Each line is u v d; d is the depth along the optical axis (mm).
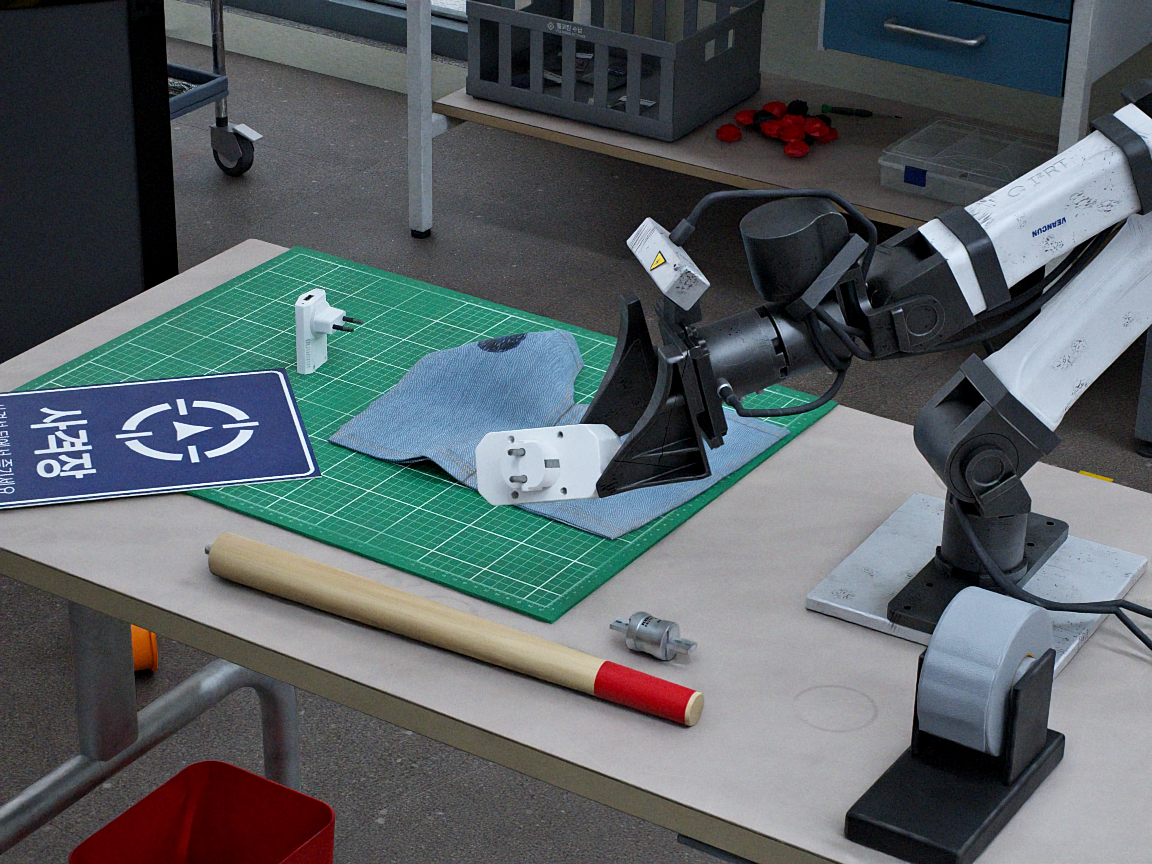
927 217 4032
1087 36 3684
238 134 4695
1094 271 1942
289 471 2181
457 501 2144
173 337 2412
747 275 4374
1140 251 1919
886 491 2181
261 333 2424
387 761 3091
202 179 4708
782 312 1878
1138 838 1754
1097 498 2177
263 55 5286
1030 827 1763
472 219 4567
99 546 2075
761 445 2236
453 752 3111
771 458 2229
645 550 2081
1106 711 1891
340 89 5140
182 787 2650
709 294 4302
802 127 4261
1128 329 1939
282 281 2529
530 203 4637
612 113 4322
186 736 3130
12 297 3629
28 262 3614
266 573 1996
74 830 2959
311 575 1982
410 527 2104
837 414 2306
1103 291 1925
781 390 2338
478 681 1910
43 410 2272
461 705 1882
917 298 1866
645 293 4301
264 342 2407
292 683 1945
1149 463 3800
